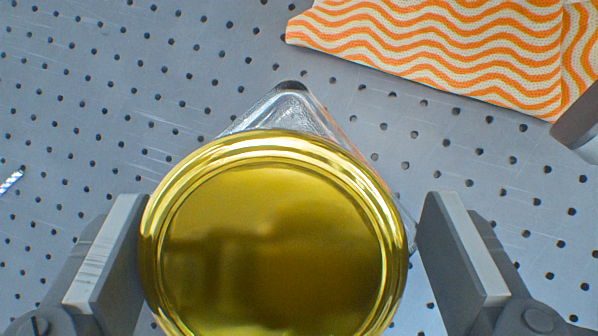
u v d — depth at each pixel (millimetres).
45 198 392
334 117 332
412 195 321
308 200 92
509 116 305
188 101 358
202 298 98
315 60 334
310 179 91
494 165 308
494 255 96
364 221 93
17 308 403
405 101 320
